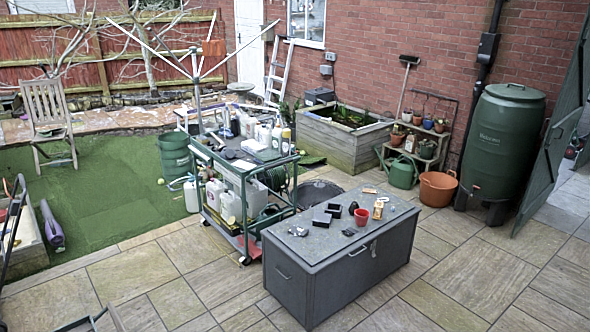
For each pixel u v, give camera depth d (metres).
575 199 4.069
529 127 3.088
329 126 4.594
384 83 4.710
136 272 2.989
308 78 5.823
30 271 2.973
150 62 7.269
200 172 4.404
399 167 4.162
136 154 5.051
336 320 2.585
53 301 2.705
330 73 5.337
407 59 4.258
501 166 3.269
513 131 3.114
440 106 4.186
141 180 4.396
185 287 2.849
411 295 2.797
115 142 5.406
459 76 3.917
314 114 4.852
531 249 3.289
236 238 3.164
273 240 2.508
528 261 3.147
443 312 2.653
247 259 3.037
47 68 6.687
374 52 4.693
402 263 3.054
